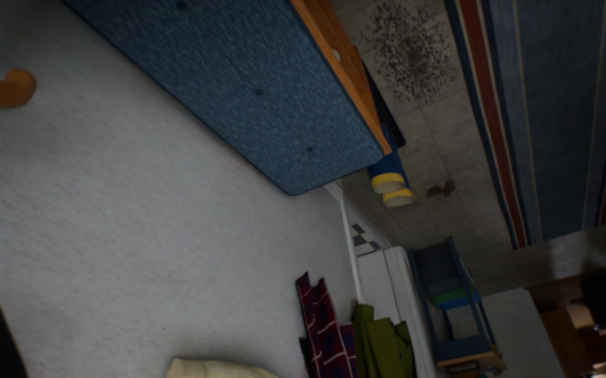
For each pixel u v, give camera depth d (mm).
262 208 1196
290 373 1017
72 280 584
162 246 771
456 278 2705
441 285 2944
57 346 533
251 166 1228
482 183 2270
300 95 909
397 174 1526
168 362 687
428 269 2839
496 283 3820
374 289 2744
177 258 797
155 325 690
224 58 807
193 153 974
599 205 2668
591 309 3938
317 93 910
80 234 622
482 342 2429
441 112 1739
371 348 1361
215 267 895
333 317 1144
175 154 909
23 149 588
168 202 831
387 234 2672
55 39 714
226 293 898
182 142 950
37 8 702
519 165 2152
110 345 602
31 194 575
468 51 1475
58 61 703
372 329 1364
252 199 1160
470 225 2704
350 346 1100
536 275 3758
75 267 596
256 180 1225
